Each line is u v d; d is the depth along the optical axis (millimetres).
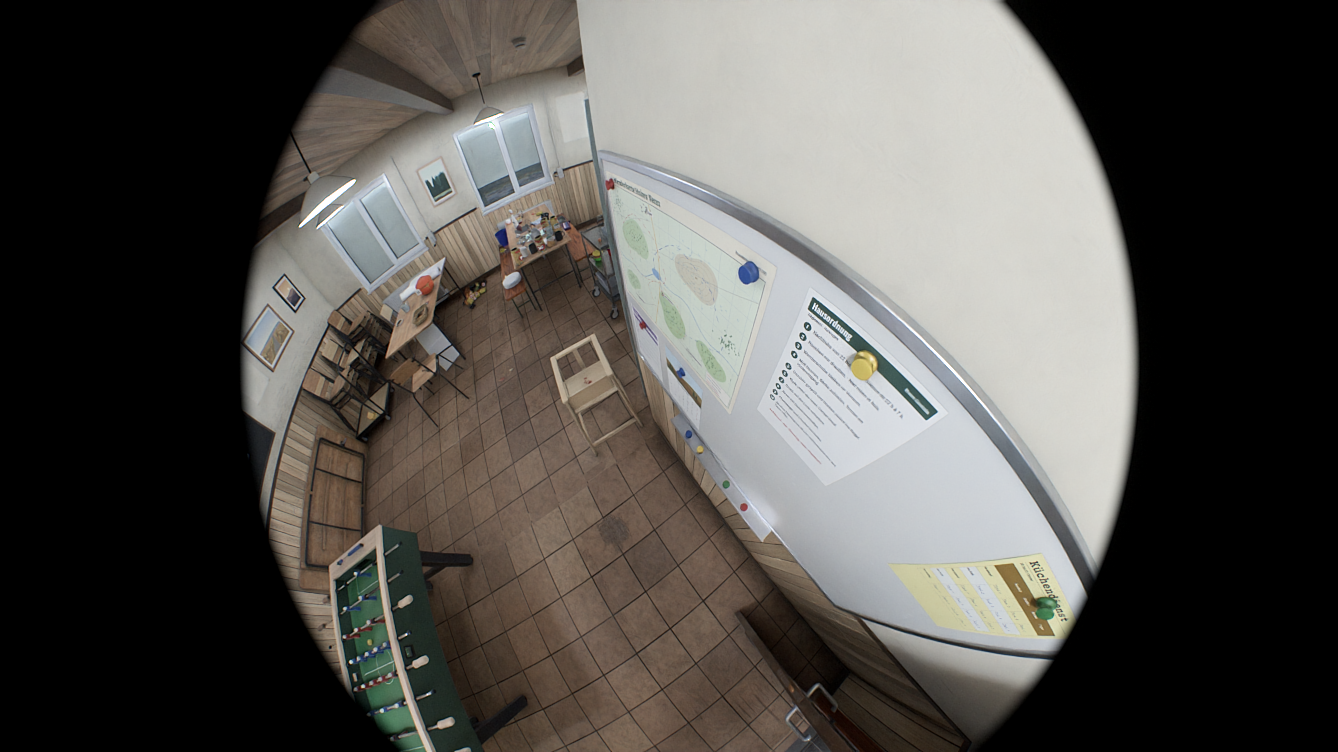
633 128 399
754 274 327
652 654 1128
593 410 2149
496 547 1408
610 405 2183
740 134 243
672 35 211
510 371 2354
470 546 1364
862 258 207
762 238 291
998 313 110
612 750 687
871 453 282
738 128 240
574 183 3524
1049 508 72
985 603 138
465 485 1639
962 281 130
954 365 152
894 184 146
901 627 325
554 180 3264
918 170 123
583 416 2110
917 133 108
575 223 4024
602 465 1878
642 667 1071
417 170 1715
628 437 2023
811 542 563
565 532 1559
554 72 2141
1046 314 73
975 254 112
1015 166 60
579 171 3441
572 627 1179
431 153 1745
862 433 285
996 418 121
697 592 1383
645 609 1304
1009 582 108
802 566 696
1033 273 75
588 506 1688
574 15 791
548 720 745
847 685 825
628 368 2411
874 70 104
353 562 472
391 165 1415
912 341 179
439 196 2143
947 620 204
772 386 423
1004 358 114
